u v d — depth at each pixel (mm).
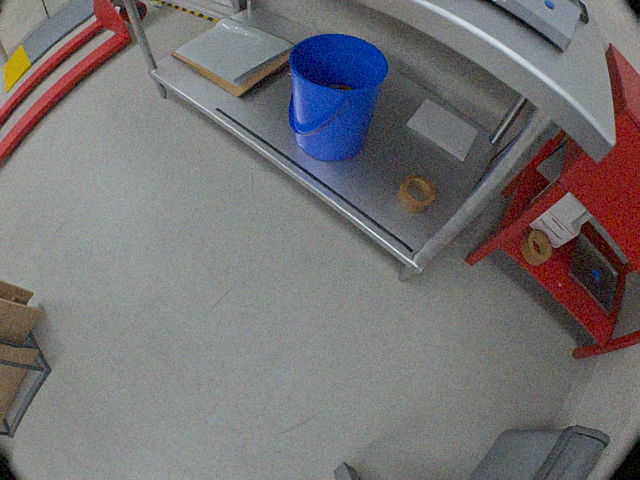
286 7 1376
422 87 1262
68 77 1413
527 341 1003
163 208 1173
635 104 337
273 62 1183
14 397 786
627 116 341
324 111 819
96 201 1178
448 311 1053
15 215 1136
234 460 835
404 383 955
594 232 958
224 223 1157
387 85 1194
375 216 963
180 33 1648
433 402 927
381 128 1100
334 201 978
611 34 464
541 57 276
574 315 832
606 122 245
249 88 1126
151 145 1292
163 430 856
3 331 722
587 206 560
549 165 1047
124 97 1421
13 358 708
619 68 393
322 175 1013
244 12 1409
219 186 1216
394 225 954
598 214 542
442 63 1096
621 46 457
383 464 842
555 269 894
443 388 946
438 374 966
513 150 422
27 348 795
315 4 1257
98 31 1756
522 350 990
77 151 1284
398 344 1007
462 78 1084
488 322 1036
